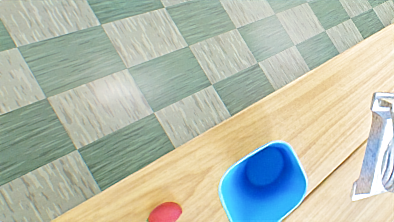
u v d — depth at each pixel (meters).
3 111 0.702
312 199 0.273
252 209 0.198
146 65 0.900
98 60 0.840
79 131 0.762
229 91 1.005
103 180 0.751
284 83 1.128
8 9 0.776
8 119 0.702
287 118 0.290
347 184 0.298
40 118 0.732
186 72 0.954
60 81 0.778
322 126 0.307
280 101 0.292
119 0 0.927
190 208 0.221
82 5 0.869
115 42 0.879
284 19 1.239
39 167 0.700
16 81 0.733
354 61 0.365
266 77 1.098
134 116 0.836
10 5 0.781
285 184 0.230
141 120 0.842
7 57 0.741
